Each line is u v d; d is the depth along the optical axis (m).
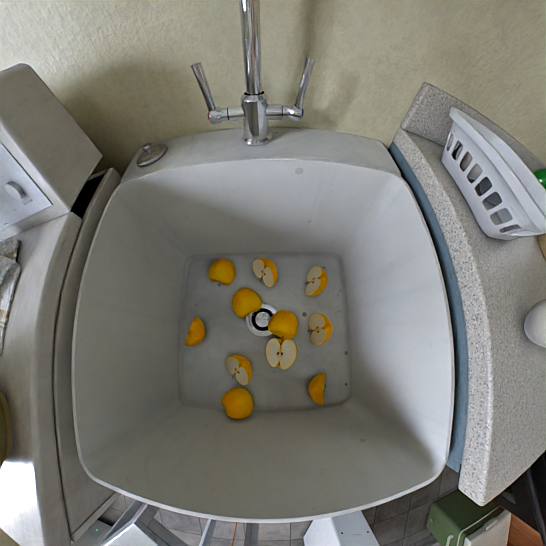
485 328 0.124
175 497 0.112
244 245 0.474
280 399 0.411
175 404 0.364
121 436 0.180
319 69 0.162
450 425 0.125
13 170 0.079
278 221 0.381
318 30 0.106
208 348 0.446
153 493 0.108
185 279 0.498
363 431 0.261
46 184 0.114
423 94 0.147
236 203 0.323
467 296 0.155
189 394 0.406
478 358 0.127
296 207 0.339
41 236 0.150
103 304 0.212
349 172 0.250
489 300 0.130
